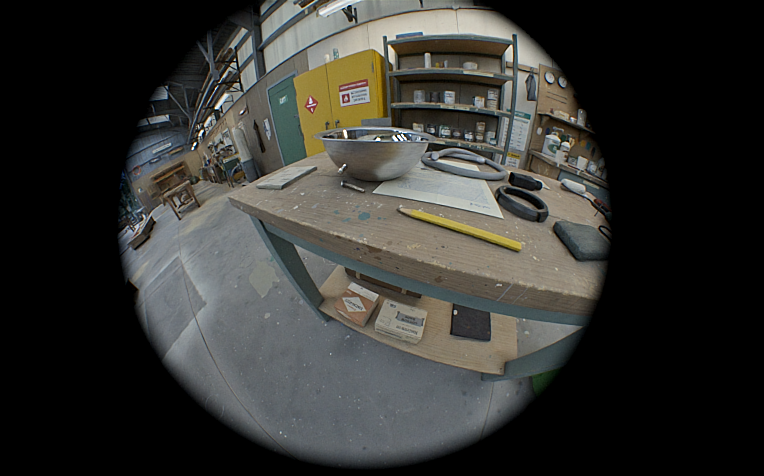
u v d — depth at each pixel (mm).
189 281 1050
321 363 648
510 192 222
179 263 1262
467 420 299
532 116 871
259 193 325
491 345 457
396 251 149
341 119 1448
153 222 2695
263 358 631
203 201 3313
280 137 2712
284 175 381
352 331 809
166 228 2227
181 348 498
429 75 1069
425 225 177
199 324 712
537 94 712
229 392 399
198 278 1099
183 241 1688
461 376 501
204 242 1629
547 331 486
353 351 708
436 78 1133
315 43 1349
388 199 236
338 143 216
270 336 758
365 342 749
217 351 590
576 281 70
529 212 155
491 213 181
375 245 159
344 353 699
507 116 828
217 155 4919
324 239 197
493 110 869
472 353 458
